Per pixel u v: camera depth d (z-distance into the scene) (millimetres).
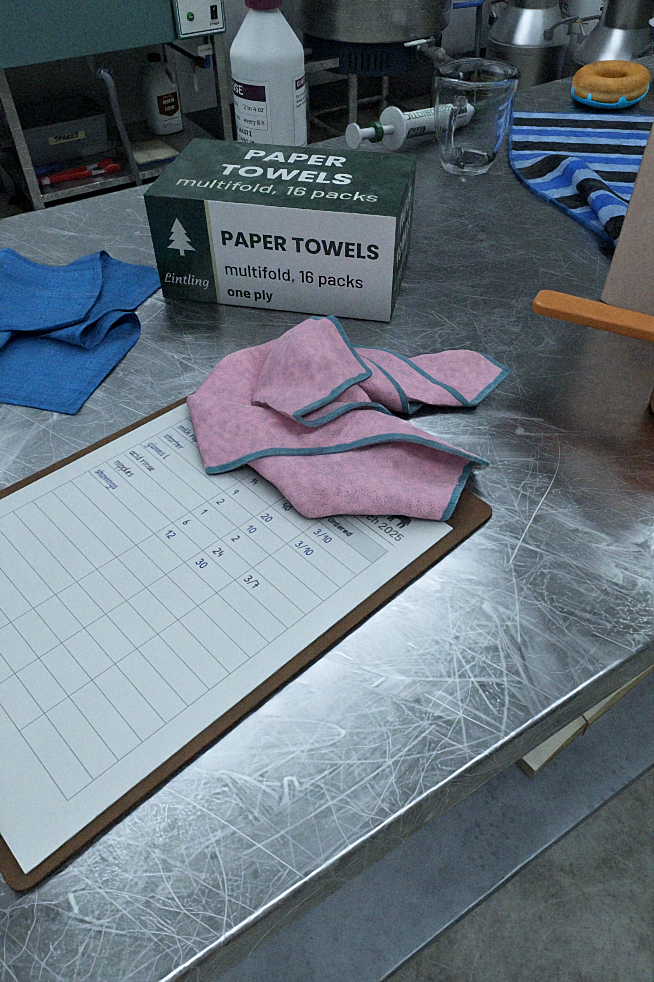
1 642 387
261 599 405
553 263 678
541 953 1075
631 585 416
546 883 1139
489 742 351
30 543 436
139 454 491
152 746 346
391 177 596
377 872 908
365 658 383
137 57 2909
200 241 594
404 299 636
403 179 594
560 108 965
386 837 331
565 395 539
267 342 571
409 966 1064
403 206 583
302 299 612
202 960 291
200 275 616
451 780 339
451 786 340
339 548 431
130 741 348
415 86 3673
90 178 2563
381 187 583
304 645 384
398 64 2675
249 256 595
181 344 590
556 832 940
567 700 368
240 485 469
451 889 894
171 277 624
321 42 2682
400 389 516
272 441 466
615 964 1066
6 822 323
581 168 767
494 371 555
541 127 908
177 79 2912
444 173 824
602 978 1054
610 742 1024
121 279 656
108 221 745
